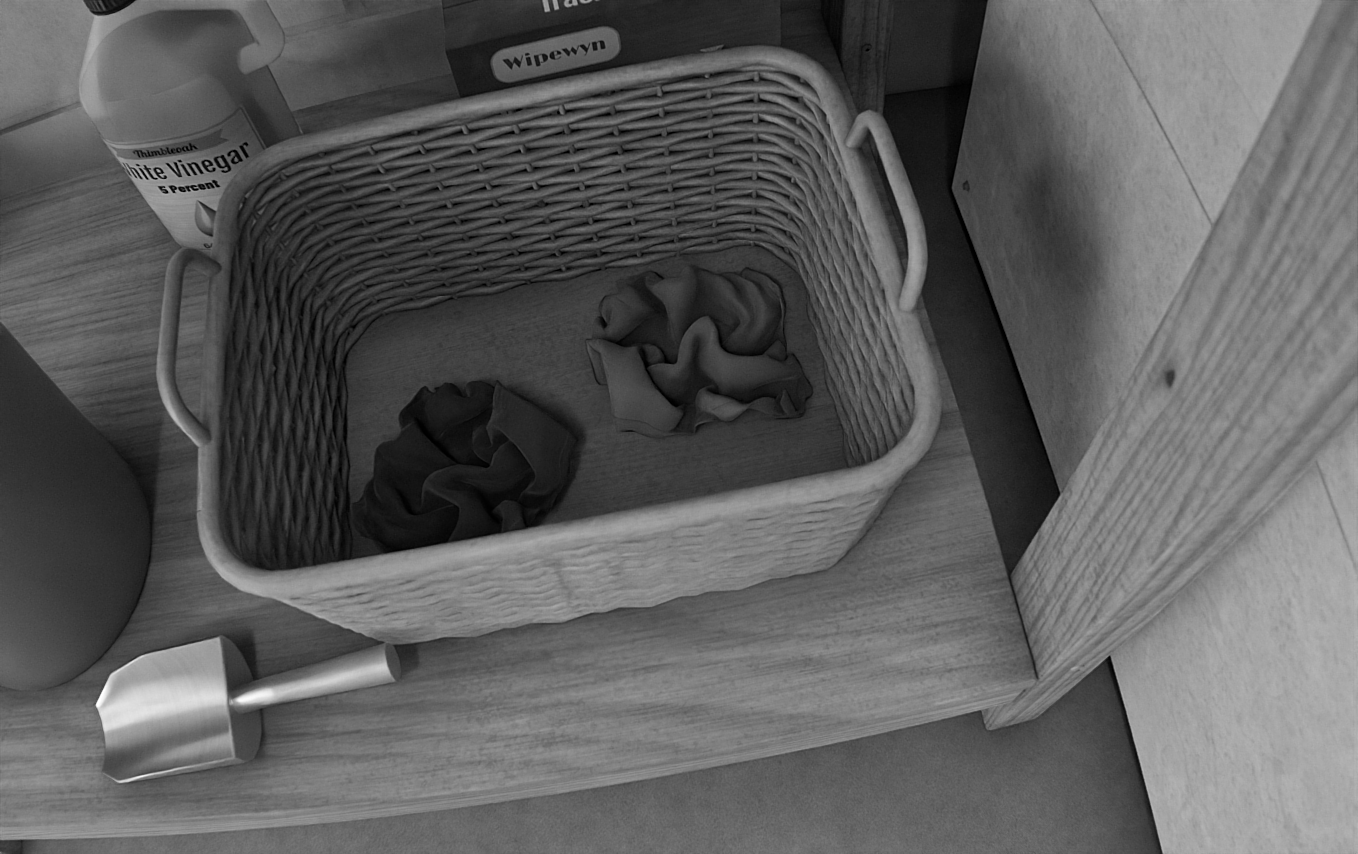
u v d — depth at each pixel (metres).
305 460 0.574
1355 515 0.374
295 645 0.590
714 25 0.651
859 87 0.793
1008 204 0.733
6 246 0.750
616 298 0.645
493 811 0.693
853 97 0.802
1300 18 0.344
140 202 0.755
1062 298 0.667
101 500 0.561
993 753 0.691
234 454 0.494
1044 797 0.674
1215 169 0.441
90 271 0.728
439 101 0.774
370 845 0.684
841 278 0.575
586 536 0.441
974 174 0.795
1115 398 0.610
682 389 0.625
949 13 0.870
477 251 0.653
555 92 0.557
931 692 0.559
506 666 0.579
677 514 0.443
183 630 0.597
